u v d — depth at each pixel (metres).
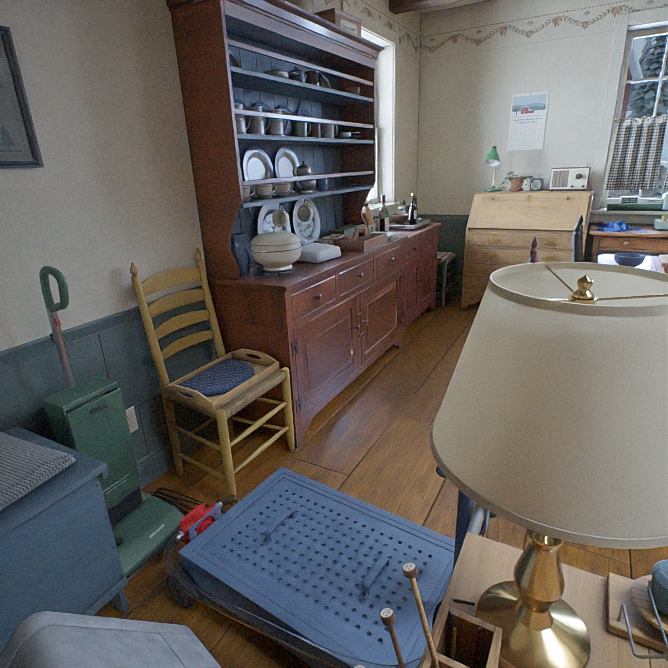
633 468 0.399
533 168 4.169
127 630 0.644
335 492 1.744
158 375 1.981
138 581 1.622
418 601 0.464
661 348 0.391
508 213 3.996
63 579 1.266
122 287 1.871
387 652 1.172
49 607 1.241
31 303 1.569
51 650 0.525
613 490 0.402
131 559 1.637
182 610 1.506
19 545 1.146
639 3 3.470
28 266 1.544
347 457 2.254
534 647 0.604
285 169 2.677
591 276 0.555
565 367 0.407
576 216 3.741
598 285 0.557
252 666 1.328
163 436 2.172
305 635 1.218
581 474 0.408
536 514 0.427
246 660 1.345
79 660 0.525
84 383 1.655
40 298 1.593
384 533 1.548
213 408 1.824
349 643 1.193
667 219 3.670
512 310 0.443
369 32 3.396
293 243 2.160
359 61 2.778
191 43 1.887
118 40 1.712
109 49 1.687
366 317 2.898
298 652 1.263
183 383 2.026
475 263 4.178
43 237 1.574
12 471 1.213
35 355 1.598
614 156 3.888
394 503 1.937
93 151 1.687
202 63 1.892
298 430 2.335
